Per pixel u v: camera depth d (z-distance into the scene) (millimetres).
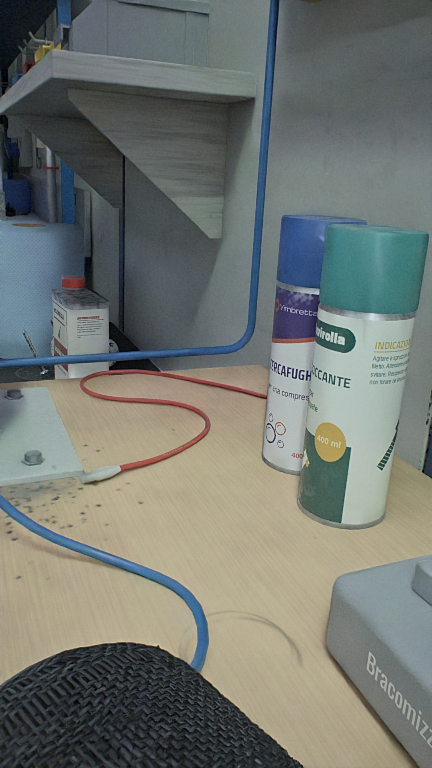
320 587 373
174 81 707
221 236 873
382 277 379
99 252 1614
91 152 1294
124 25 717
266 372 766
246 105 782
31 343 1083
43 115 1232
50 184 1690
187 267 1022
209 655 316
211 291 935
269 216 749
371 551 412
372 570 308
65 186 1660
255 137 766
